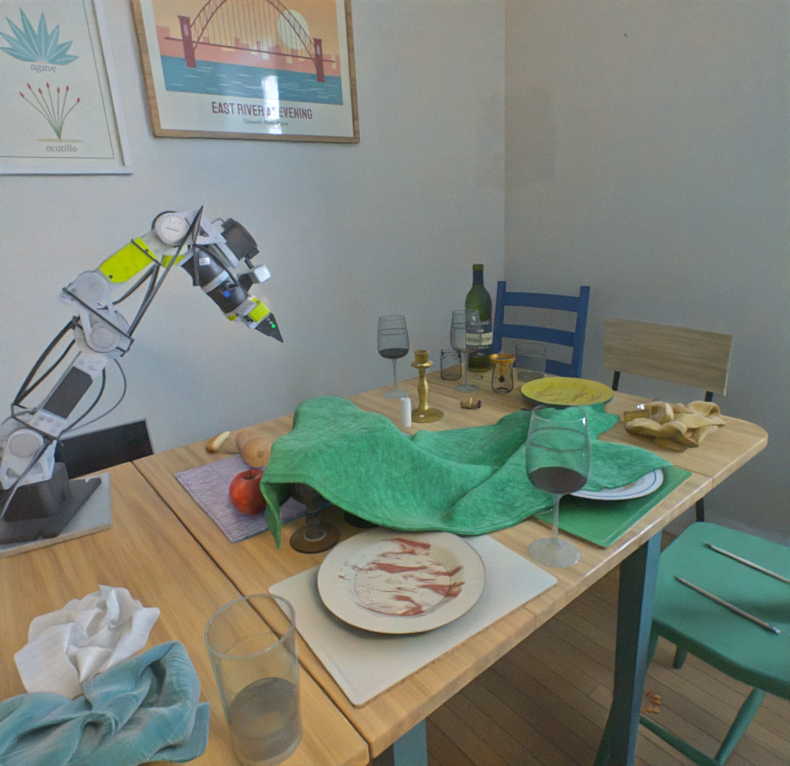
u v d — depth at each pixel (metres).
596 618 1.618
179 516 0.864
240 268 1.609
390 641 0.579
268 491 0.690
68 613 0.609
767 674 0.869
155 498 0.925
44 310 1.319
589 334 2.094
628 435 1.064
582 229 2.016
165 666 0.524
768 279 1.592
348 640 0.583
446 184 2.047
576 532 0.751
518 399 1.296
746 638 0.939
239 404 1.693
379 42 1.749
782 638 0.936
